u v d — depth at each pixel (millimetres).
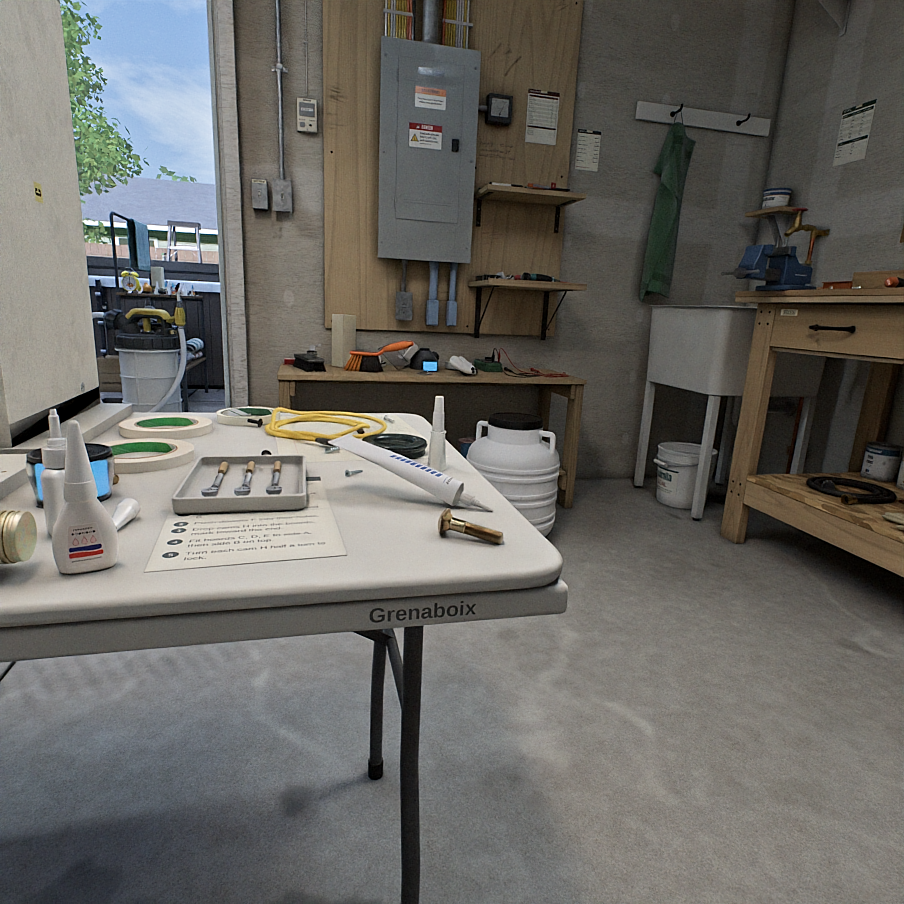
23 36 692
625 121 2592
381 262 2475
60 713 1161
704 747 1150
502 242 2574
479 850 909
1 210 634
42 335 727
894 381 2192
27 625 370
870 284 2110
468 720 1192
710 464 2522
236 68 2206
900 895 874
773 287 1928
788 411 2674
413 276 2519
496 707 1235
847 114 2397
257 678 1293
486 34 2362
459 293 2583
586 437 2920
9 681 1248
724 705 1278
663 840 942
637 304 2814
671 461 2549
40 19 738
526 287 2398
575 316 2754
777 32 2658
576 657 1428
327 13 2217
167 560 428
